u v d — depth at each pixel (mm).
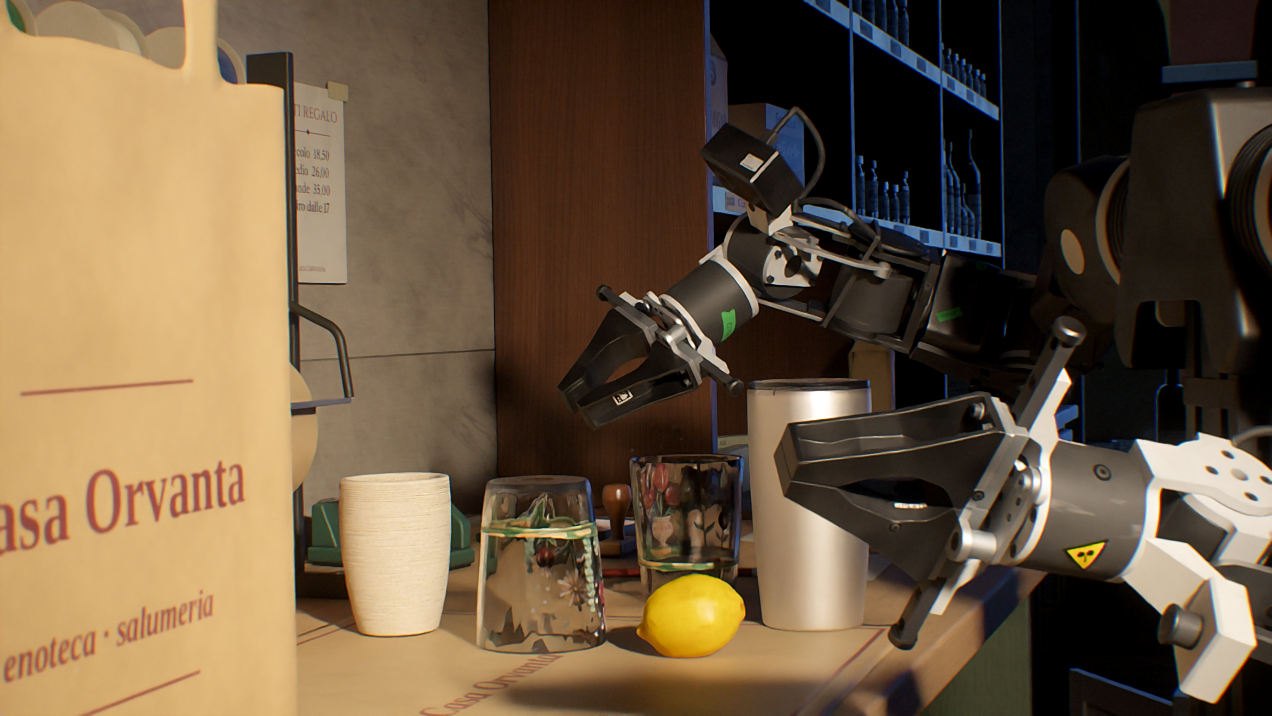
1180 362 1076
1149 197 1027
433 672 1137
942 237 3447
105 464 511
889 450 724
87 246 504
